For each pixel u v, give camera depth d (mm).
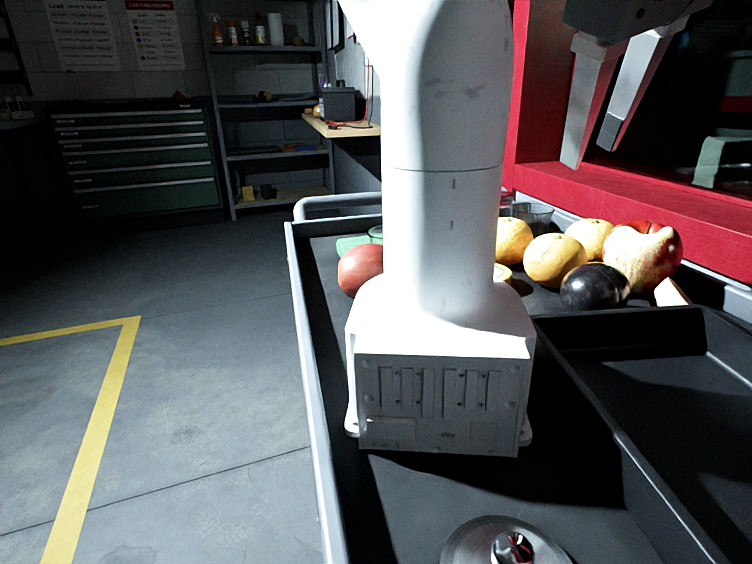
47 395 1710
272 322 2201
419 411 276
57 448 1453
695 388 337
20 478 1343
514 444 278
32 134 3531
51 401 1676
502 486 264
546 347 330
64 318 2293
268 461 1381
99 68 3526
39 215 3376
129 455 1418
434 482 268
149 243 3393
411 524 243
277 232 3574
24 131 3169
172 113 3352
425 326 287
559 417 317
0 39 3185
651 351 384
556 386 325
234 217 3888
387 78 248
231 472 1345
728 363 358
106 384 1765
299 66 4044
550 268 484
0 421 1580
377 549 230
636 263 459
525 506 252
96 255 3171
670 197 659
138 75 3638
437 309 288
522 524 234
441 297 284
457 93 235
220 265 2933
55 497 1277
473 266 280
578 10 303
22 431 1530
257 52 3875
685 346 390
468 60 228
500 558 197
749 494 251
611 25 288
